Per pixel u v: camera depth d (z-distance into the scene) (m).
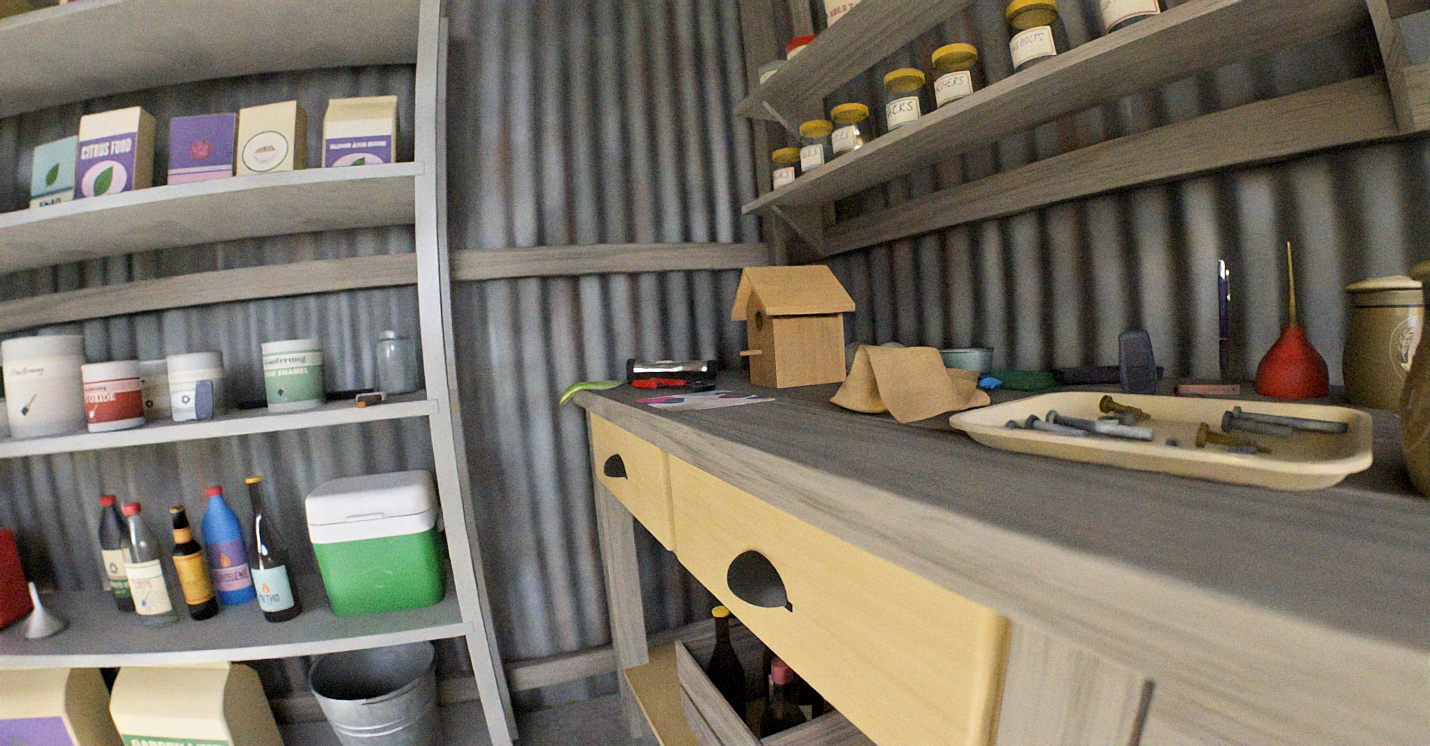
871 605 0.318
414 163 0.812
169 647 0.677
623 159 1.343
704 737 0.878
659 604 1.430
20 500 0.781
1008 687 0.223
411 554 0.910
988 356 0.760
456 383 1.142
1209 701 0.117
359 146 0.914
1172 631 0.132
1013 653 0.222
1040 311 0.815
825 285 0.855
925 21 0.838
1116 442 0.243
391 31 0.942
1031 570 0.188
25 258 0.684
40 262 0.736
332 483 0.948
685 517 0.631
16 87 0.618
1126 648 0.148
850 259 1.257
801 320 0.832
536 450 1.306
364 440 1.141
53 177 0.663
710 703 0.828
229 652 0.708
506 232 1.245
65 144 0.665
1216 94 0.481
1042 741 0.201
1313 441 0.223
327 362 1.107
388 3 0.845
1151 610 0.140
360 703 0.824
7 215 0.522
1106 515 0.196
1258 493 0.180
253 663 1.029
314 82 1.040
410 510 0.907
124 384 0.687
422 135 0.815
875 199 1.159
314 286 1.049
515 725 1.207
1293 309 0.363
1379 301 0.254
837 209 1.296
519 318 1.277
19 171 0.743
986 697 0.238
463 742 1.039
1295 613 0.098
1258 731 0.114
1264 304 0.477
